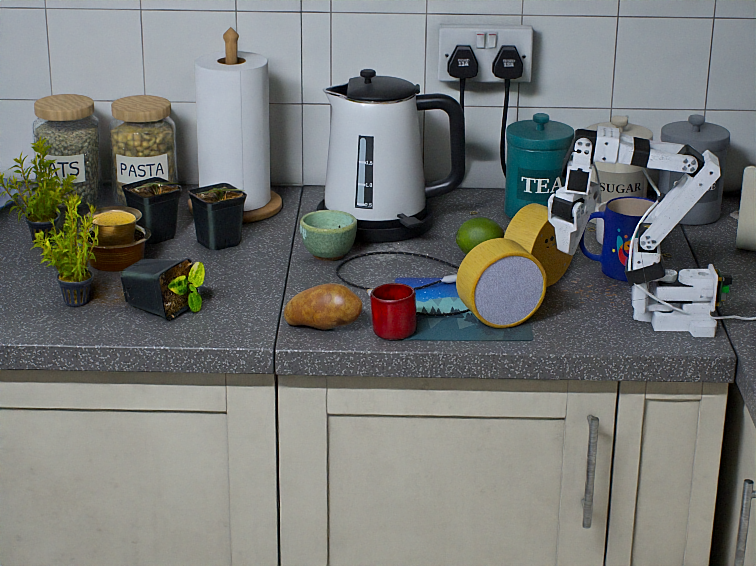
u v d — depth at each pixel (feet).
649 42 8.253
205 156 8.043
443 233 7.983
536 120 8.025
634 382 6.870
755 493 6.350
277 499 7.177
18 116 8.468
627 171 7.967
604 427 6.959
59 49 8.319
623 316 7.093
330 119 8.448
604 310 7.150
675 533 7.190
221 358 6.775
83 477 7.135
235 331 6.908
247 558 7.267
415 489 7.122
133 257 7.487
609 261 7.463
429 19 8.225
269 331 6.912
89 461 7.102
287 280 7.428
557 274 7.415
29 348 6.772
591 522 7.152
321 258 7.632
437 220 8.147
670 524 7.171
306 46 8.293
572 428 6.964
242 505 7.156
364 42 8.280
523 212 7.294
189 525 7.225
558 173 8.027
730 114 8.399
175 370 6.801
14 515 7.220
